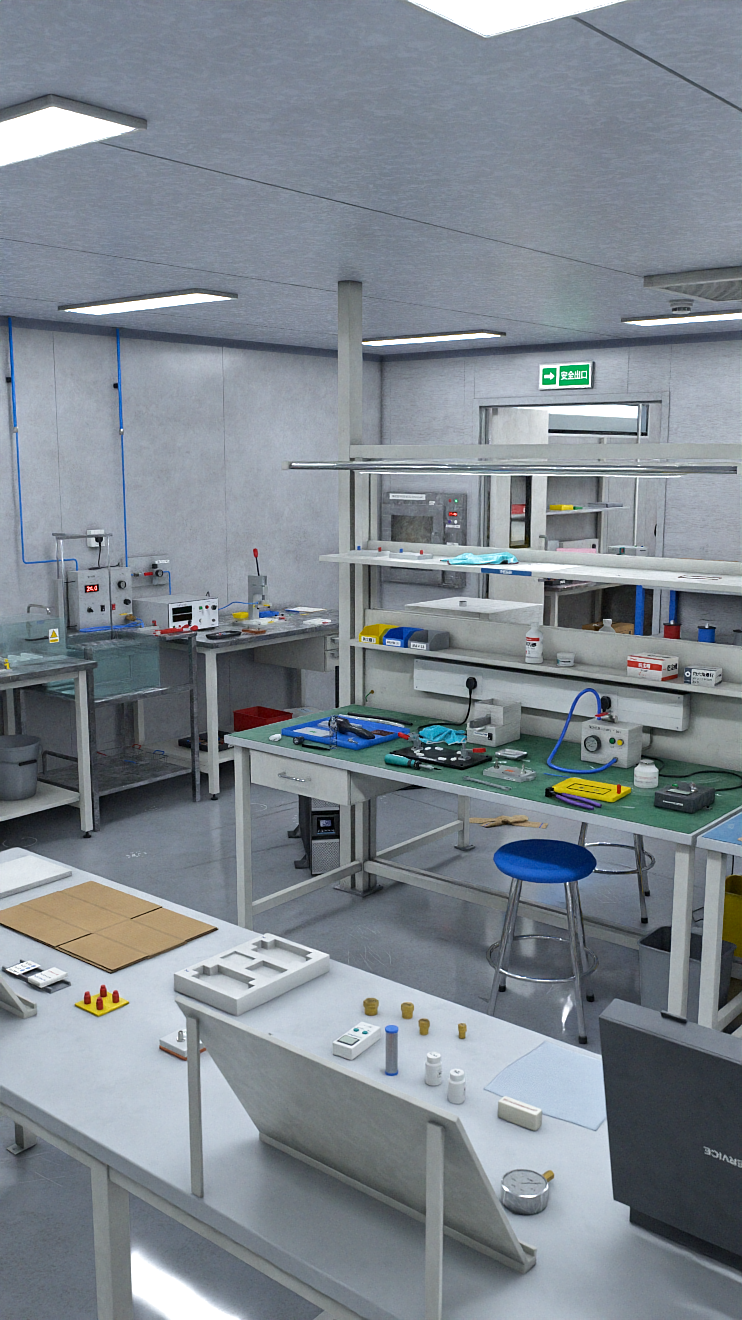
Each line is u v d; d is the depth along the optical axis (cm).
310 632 659.8
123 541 643.3
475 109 229.1
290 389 728.6
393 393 789.1
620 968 420.4
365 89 216.7
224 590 705.4
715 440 652.5
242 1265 265.8
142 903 263.9
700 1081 134.9
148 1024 209.3
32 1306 252.8
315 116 234.0
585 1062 196.2
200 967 225.5
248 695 731.2
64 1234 276.3
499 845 553.1
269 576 733.3
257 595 672.2
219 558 699.3
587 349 694.2
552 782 364.9
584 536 1026.7
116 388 628.1
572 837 564.8
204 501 685.0
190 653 607.9
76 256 398.8
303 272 433.4
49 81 212.1
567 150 259.8
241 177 285.1
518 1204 156.7
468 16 176.2
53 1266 265.4
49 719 619.5
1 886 272.4
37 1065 195.2
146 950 238.9
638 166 274.0
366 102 224.7
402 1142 142.2
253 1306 253.0
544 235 360.1
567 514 1000.4
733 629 660.9
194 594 687.4
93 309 530.4
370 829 490.3
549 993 400.7
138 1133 175.6
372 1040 202.0
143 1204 287.5
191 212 326.5
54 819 591.8
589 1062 196.2
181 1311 251.5
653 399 671.5
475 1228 146.8
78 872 285.6
